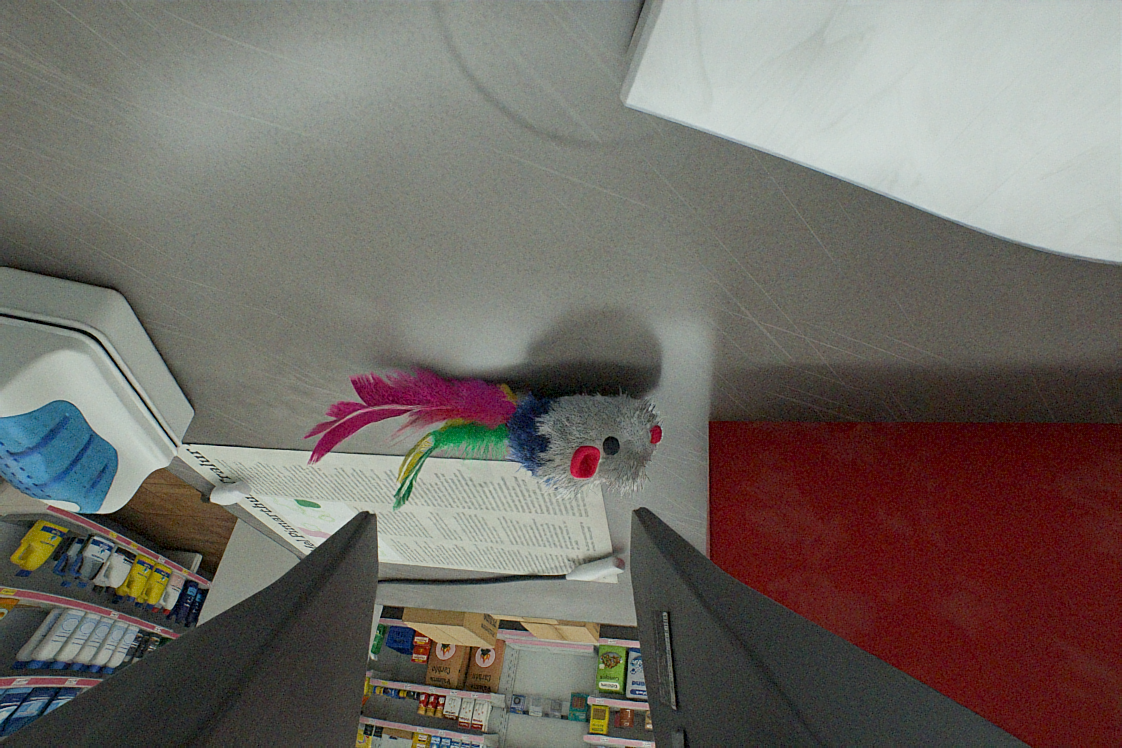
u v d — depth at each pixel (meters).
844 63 0.097
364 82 0.131
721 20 0.095
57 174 0.166
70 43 0.134
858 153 0.111
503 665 4.708
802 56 0.098
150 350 0.230
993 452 0.195
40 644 3.328
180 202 0.168
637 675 4.117
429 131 0.140
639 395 0.218
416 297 0.190
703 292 0.171
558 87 0.127
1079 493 0.183
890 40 0.093
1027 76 0.097
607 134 0.134
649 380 0.209
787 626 0.066
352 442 0.283
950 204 0.116
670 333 0.187
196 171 0.158
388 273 0.182
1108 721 0.154
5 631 3.478
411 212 0.161
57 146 0.158
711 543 0.199
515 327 0.195
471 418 0.229
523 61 0.123
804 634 0.064
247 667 0.057
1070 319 0.159
